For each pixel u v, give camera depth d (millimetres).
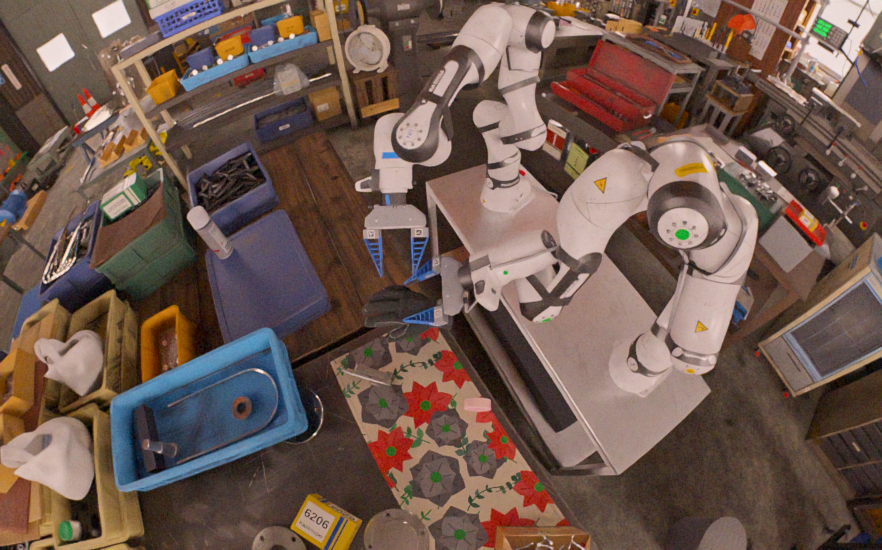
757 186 945
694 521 955
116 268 848
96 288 918
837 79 1789
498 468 748
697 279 466
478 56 582
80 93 3954
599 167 451
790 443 1166
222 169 1320
